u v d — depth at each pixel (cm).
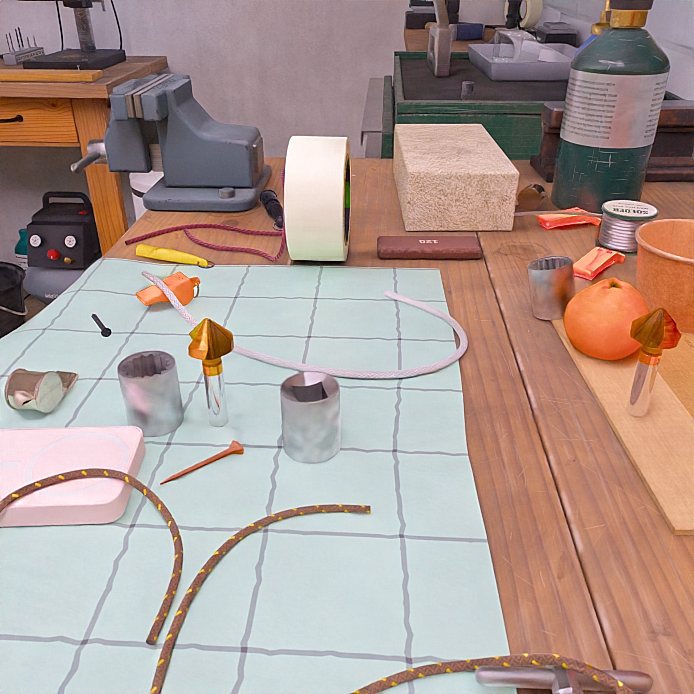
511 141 104.3
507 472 38.5
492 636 29.1
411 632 29.2
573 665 25.7
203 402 44.3
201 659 28.2
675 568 32.5
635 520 35.2
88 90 187.0
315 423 37.4
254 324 53.7
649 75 67.7
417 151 76.0
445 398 44.6
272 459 39.2
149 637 28.6
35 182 265.4
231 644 28.8
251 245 68.7
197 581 31.1
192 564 32.5
